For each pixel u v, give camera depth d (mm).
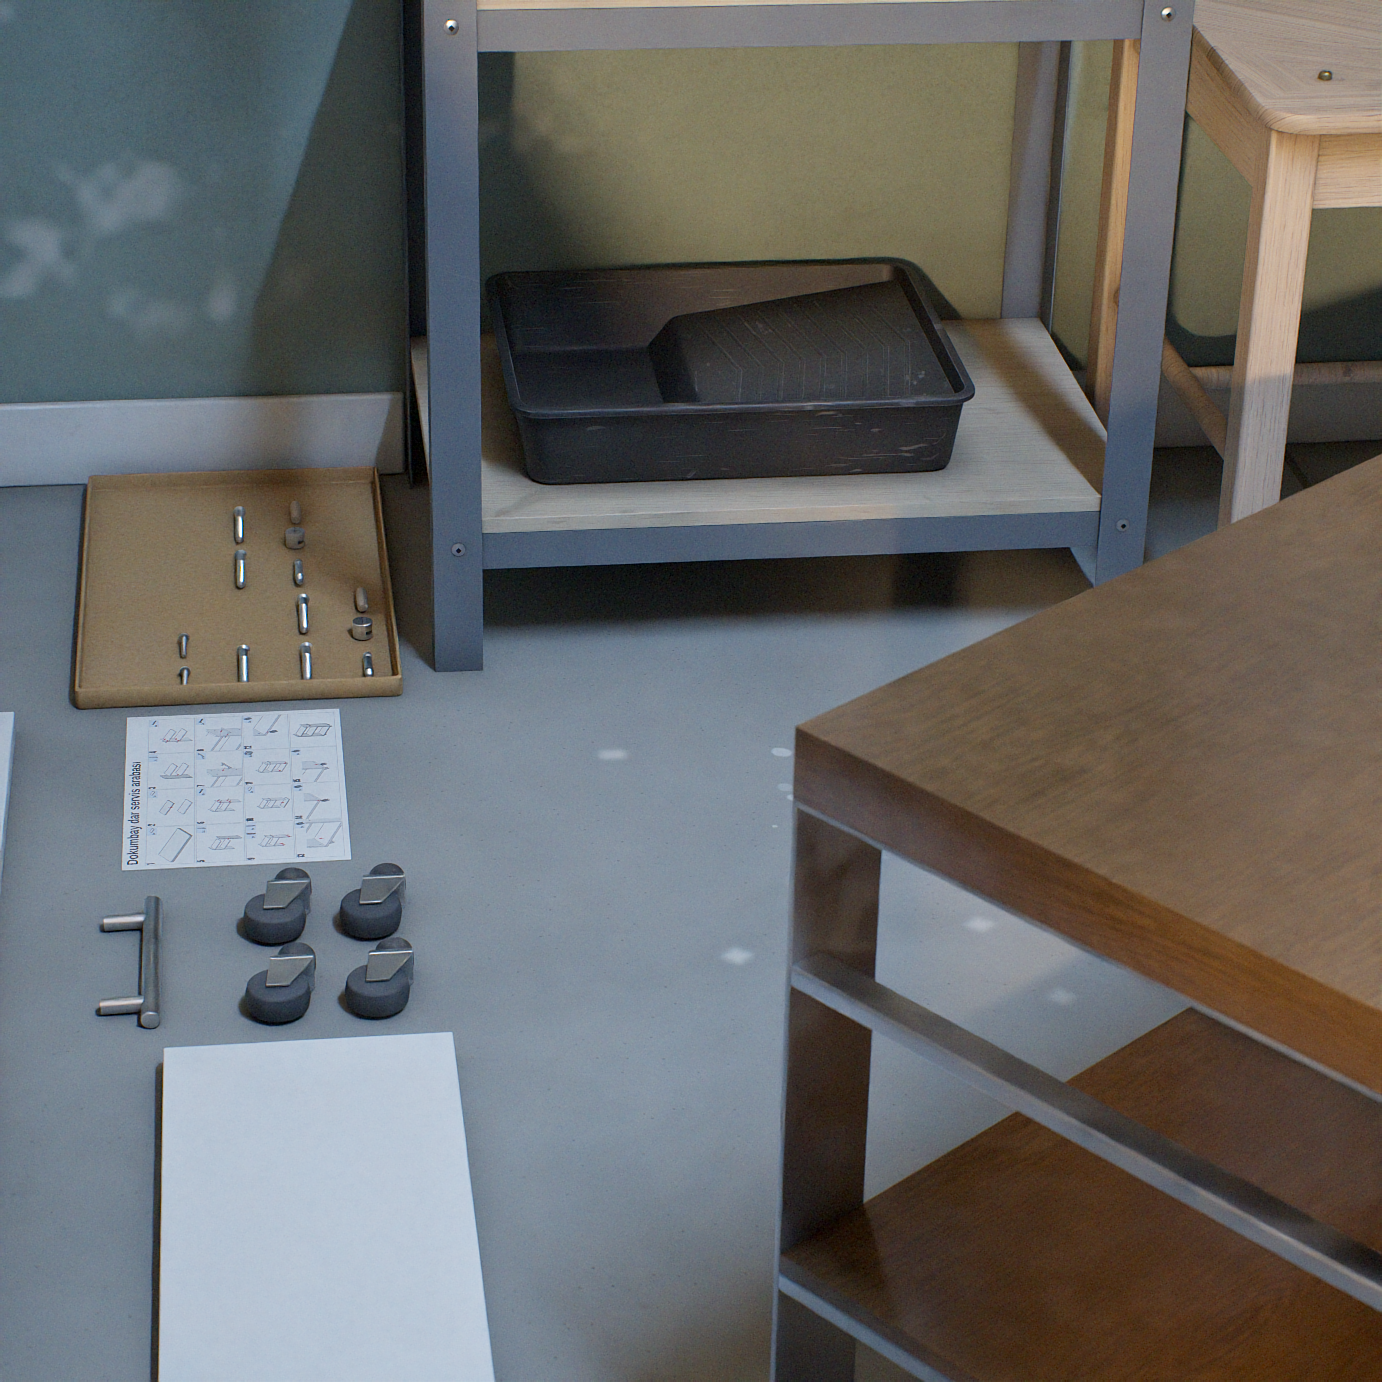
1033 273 2770
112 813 2281
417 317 2719
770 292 2700
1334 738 1476
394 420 2753
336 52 2616
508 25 2257
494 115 2655
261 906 2141
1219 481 2799
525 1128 1970
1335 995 1300
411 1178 1898
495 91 2647
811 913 1527
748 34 2281
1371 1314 1574
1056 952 2151
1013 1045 2057
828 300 2685
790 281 2699
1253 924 1338
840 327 2634
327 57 2617
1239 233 2784
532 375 2648
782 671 2483
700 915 2182
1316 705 1502
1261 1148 1688
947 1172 1664
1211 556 1635
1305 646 1553
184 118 2625
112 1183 1915
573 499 2453
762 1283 1847
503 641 2516
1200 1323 1565
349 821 2278
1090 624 1568
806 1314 1640
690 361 2614
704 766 2355
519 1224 1889
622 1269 1856
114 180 2640
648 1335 1806
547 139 2670
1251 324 2318
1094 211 2758
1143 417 2449
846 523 2461
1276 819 1412
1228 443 2382
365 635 2503
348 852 2241
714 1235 1884
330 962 2123
